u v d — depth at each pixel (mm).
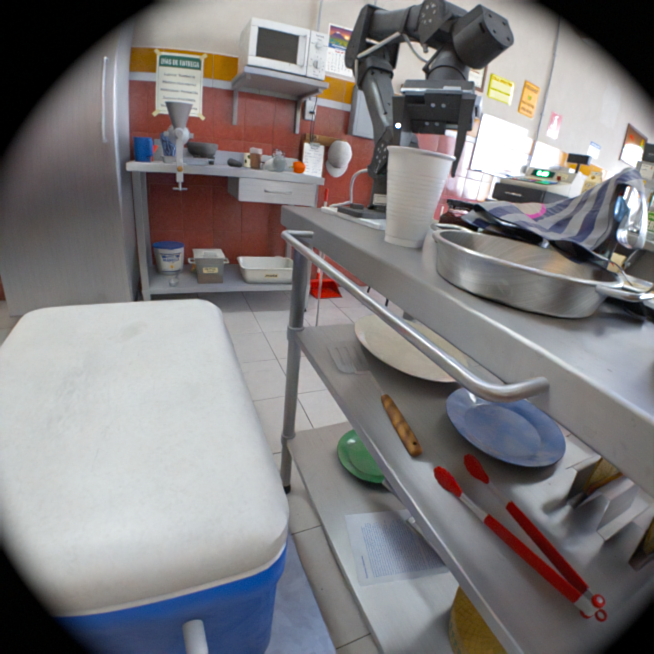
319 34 1717
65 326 407
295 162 2161
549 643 291
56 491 213
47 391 298
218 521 221
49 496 208
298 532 991
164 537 204
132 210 2036
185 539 206
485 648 484
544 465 494
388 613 609
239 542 217
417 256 436
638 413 173
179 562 199
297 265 753
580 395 204
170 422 293
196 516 220
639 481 173
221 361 391
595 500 468
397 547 736
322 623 400
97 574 179
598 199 442
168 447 268
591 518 438
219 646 283
